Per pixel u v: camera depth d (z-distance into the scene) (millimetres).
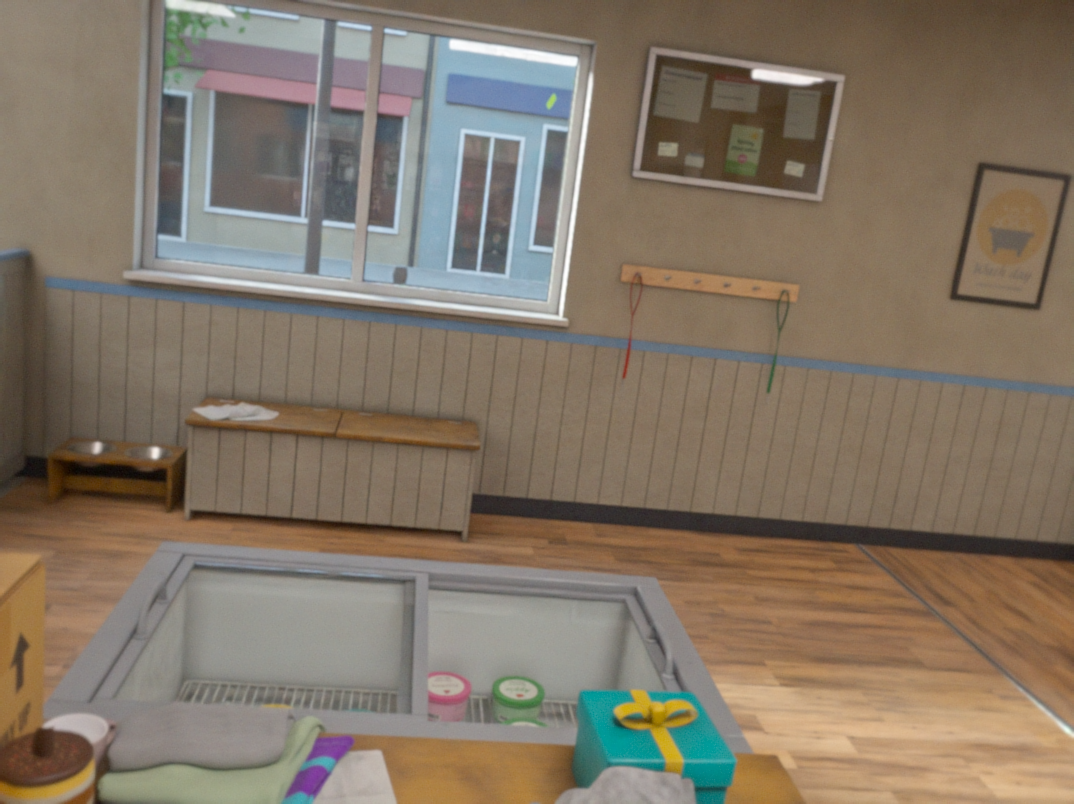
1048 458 4930
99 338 4277
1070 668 3763
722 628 3722
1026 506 4979
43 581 1003
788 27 4300
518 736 1245
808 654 3593
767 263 4538
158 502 4278
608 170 4358
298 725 1099
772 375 4612
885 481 4858
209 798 940
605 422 4624
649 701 1091
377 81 4280
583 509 4717
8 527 3812
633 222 4424
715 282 4514
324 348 4395
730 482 4767
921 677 3523
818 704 3227
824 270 4576
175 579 1577
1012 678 3603
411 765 1088
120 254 4210
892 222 4559
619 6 4201
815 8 4294
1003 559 4981
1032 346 4784
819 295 4602
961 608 4238
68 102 4047
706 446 4709
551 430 4604
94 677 1256
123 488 4248
